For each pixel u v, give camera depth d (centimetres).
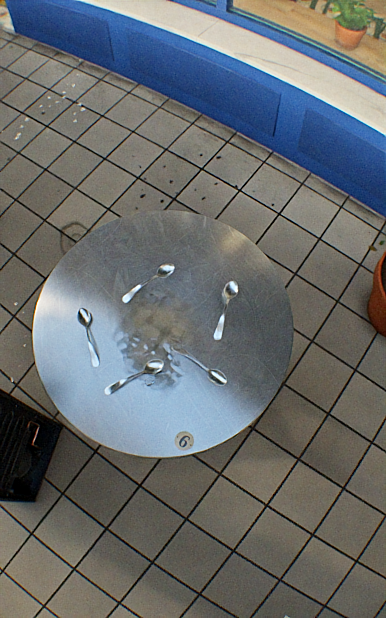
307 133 195.0
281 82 180.4
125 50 219.5
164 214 122.6
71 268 117.0
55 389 105.8
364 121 169.4
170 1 196.3
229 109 212.8
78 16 214.2
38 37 251.0
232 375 107.4
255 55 180.4
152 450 101.1
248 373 107.5
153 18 190.7
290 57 180.3
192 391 106.0
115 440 101.8
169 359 108.7
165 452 101.0
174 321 112.0
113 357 108.8
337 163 198.4
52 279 115.9
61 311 112.8
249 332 111.1
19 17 241.8
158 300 113.9
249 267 117.1
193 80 210.1
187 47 194.1
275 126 204.7
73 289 114.9
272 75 180.0
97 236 120.3
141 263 117.5
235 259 117.9
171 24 188.7
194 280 115.8
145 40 204.2
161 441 101.9
